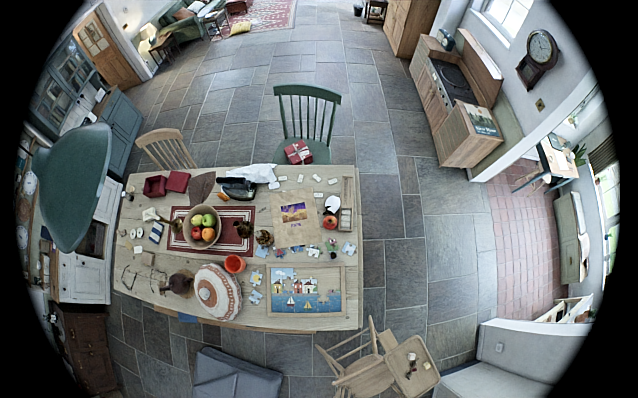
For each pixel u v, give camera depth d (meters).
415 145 2.179
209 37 2.935
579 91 0.470
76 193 0.253
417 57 2.122
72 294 1.018
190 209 1.189
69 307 1.009
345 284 1.055
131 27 1.809
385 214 1.946
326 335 1.615
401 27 2.252
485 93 1.517
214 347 1.554
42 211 0.192
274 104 2.375
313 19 3.102
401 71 2.581
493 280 1.682
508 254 1.756
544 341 0.655
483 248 1.801
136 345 1.465
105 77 2.292
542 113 0.893
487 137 1.394
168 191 1.233
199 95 2.501
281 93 1.327
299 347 1.580
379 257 1.824
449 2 1.391
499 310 1.562
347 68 2.577
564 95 0.611
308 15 3.171
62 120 0.995
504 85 1.262
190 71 2.724
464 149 1.628
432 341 1.540
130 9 1.560
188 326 1.609
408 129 2.246
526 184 1.714
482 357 1.329
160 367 1.411
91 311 1.305
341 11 3.239
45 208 0.194
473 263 1.760
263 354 1.552
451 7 1.425
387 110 2.335
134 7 1.621
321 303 1.015
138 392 1.210
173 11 2.407
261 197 1.209
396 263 1.802
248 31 3.018
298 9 3.293
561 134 1.442
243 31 2.966
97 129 0.322
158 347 1.496
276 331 1.243
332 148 2.168
